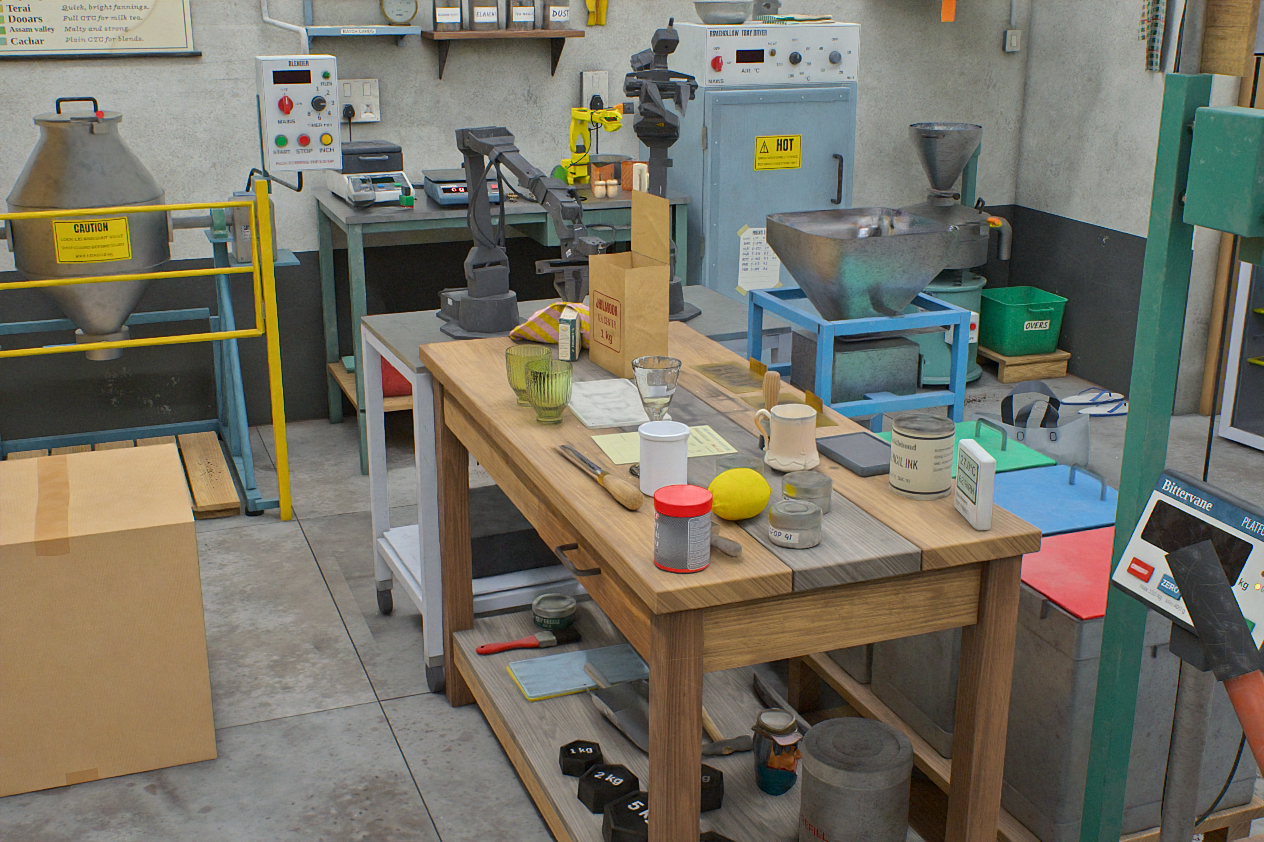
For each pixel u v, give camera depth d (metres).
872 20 5.446
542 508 2.335
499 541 3.254
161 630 2.822
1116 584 1.755
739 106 4.635
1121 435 4.959
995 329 5.596
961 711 2.129
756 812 2.443
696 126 4.706
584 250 2.880
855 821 2.216
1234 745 2.335
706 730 2.680
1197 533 1.670
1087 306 5.550
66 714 2.803
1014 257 5.951
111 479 3.003
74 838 2.677
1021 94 5.775
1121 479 1.952
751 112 4.656
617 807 2.361
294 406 5.071
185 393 4.921
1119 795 2.076
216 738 3.021
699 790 1.949
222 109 4.701
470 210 3.103
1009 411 4.642
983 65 5.674
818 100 4.727
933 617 2.032
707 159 4.653
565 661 2.940
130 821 2.730
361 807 2.777
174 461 3.112
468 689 3.147
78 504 2.866
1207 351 5.132
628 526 2.014
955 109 5.685
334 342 4.975
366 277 5.031
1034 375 5.599
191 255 4.798
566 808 2.453
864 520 2.038
